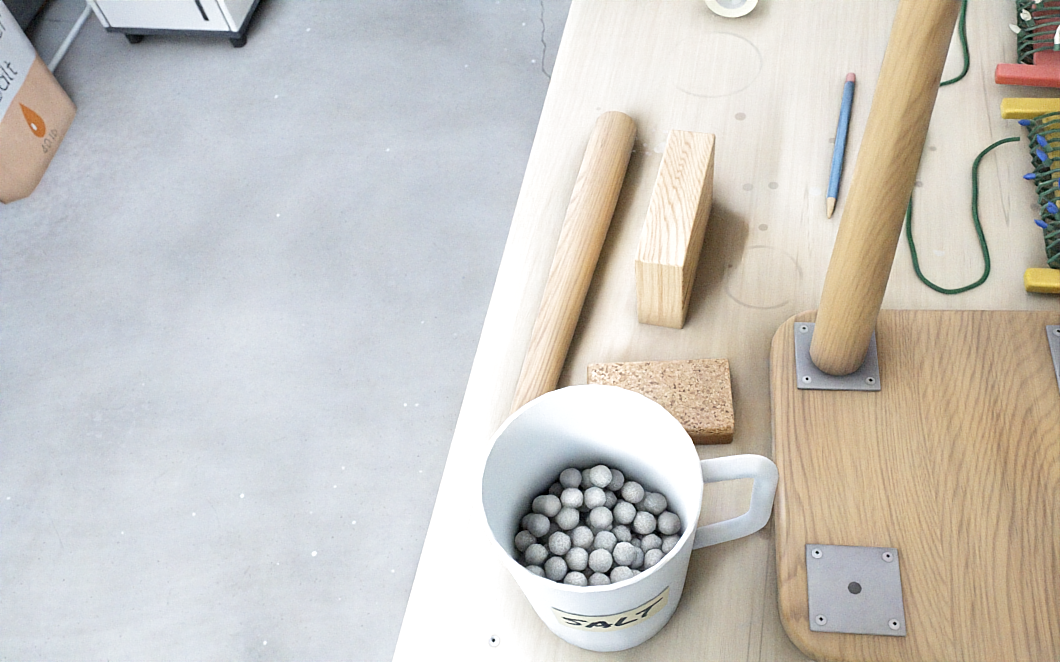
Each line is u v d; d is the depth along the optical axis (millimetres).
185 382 1932
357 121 2268
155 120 2365
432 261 2014
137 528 1771
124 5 2397
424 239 2049
